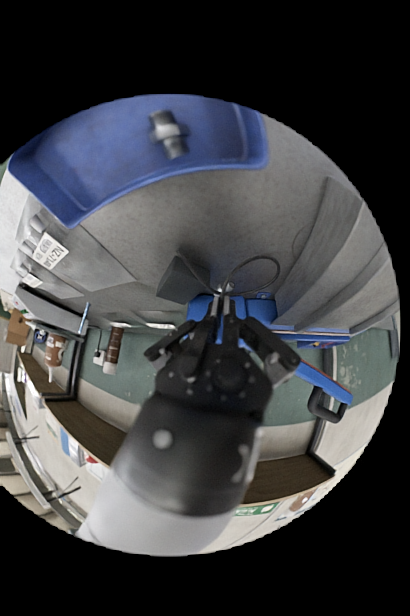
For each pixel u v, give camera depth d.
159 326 0.385
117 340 0.559
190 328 0.118
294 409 0.309
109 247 0.130
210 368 0.079
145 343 0.649
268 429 0.326
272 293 0.159
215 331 0.121
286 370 0.057
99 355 0.677
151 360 0.110
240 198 0.057
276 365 0.064
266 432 0.324
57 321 0.360
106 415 0.584
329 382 0.099
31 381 0.582
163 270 0.166
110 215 0.087
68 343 0.901
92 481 0.411
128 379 0.615
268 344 0.071
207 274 0.145
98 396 0.642
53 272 0.180
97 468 0.456
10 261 0.120
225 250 0.114
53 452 0.606
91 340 0.800
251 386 0.058
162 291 0.173
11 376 2.000
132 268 0.169
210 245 0.113
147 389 0.566
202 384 0.073
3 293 0.317
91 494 0.340
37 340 0.383
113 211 0.083
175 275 0.135
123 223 0.097
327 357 0.277
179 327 0.123
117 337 0.561
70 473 0.468
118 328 0.571
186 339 0.135
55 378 0.854
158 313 0.320
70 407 0.550
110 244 0.125
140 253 0.139
